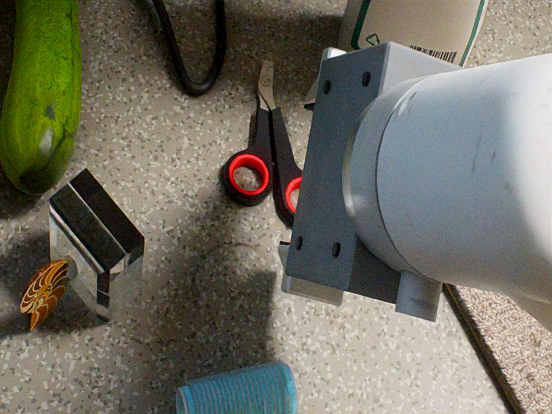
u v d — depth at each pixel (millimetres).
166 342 612
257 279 644
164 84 701
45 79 626
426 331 651
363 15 687
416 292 462
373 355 636
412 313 461
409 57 503
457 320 659
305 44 742
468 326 657
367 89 511
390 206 437
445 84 424
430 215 405
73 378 591
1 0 707
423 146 410
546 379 640
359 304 650
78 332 604
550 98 360
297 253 557
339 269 501
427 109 420
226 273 642
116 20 718
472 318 651
